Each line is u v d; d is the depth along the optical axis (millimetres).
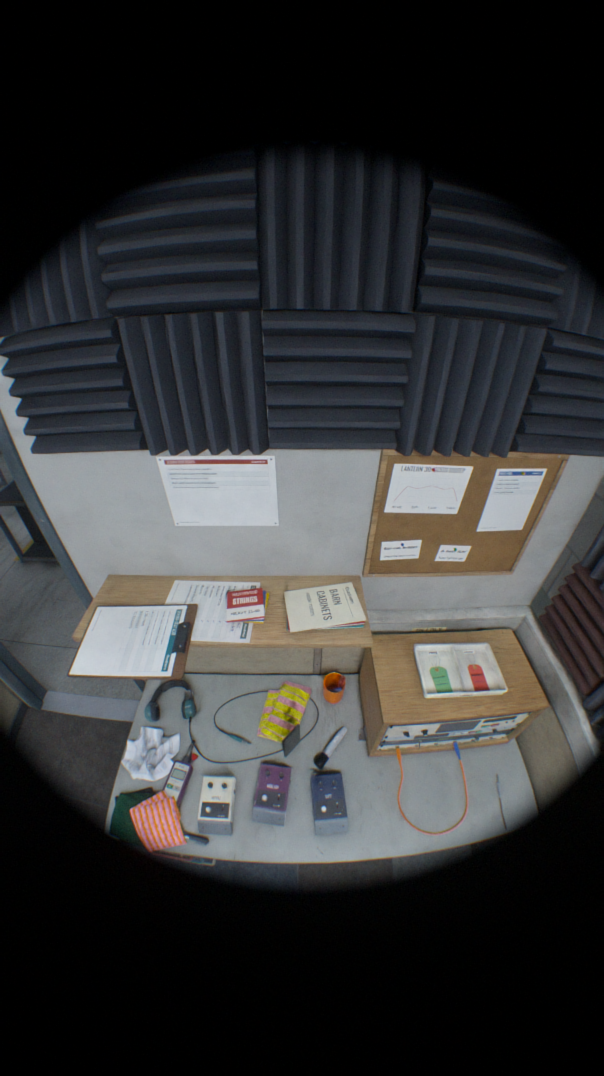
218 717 1188
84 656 805
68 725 1745
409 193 469
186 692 1263
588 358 649
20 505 2484
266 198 473
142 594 988
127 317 595
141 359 641
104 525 930
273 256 528
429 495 872
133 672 781
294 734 1027
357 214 487
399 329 601
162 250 523
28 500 858
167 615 917
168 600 971
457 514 912
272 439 741
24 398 685
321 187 471
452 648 1053
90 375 652
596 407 701
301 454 808
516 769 1012
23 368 613
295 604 945
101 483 846
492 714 895
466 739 1052
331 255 528
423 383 662
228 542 975
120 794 909
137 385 655
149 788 966
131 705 1891
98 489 857
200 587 1016
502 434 747
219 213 488
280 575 1062
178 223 504
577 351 619
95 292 547
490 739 1074
